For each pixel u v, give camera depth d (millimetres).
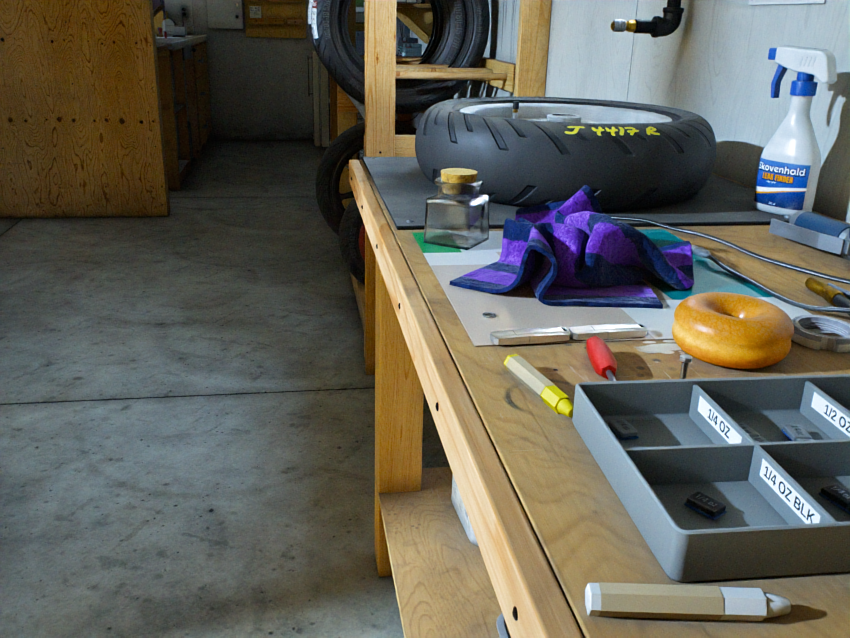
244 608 1648
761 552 392
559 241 817
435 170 1206
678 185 1138
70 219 4639
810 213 1033
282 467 2165
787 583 396
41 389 2567
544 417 555
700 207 1182
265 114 7616
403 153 2532
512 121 1115
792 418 557
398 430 1632
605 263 802
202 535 1874
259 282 3647
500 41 3019
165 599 1667
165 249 4110
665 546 397
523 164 1097
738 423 535
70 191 4615
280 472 2141
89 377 2660
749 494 465
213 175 6004
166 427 2355
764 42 1337
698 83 1559
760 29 1348
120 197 4670
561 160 1083
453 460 559
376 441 1692
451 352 660
